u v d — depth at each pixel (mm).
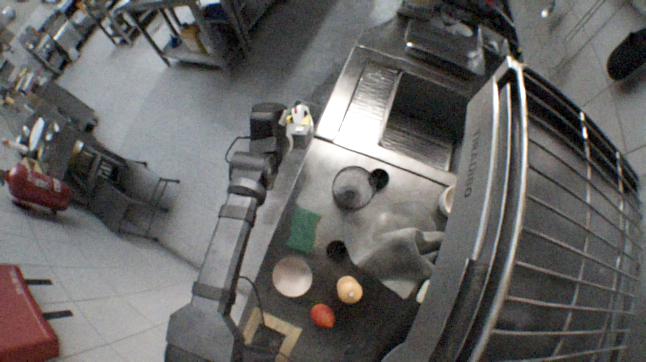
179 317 197
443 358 120
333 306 568
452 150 959
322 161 674
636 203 131
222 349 185
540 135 182
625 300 99
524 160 137
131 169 1399
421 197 643
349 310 564
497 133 185
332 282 586
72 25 1839
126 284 706
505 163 160
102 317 418
